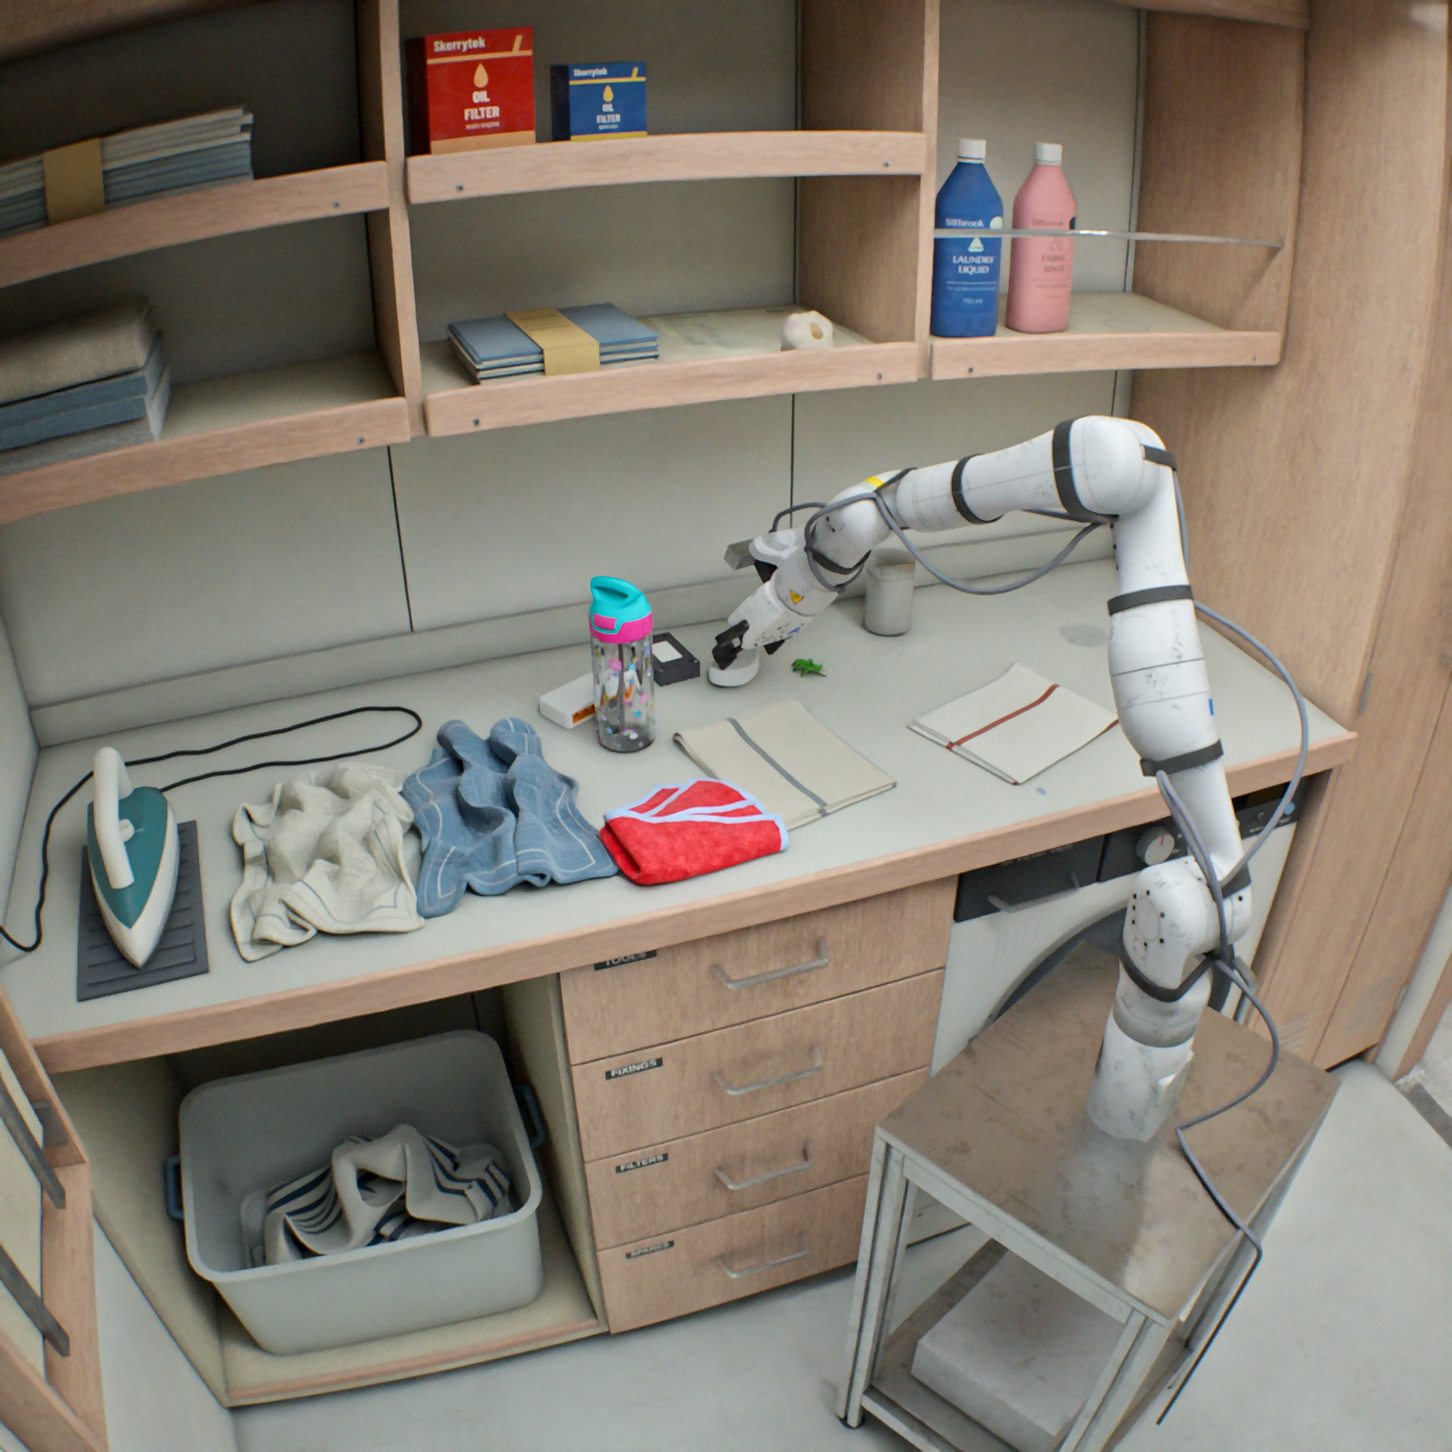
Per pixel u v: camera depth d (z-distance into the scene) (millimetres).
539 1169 1961
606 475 1645
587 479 1638
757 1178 1532
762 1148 1559
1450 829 1822
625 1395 1666
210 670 1575
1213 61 1426
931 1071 1641
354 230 1357
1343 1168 1961
